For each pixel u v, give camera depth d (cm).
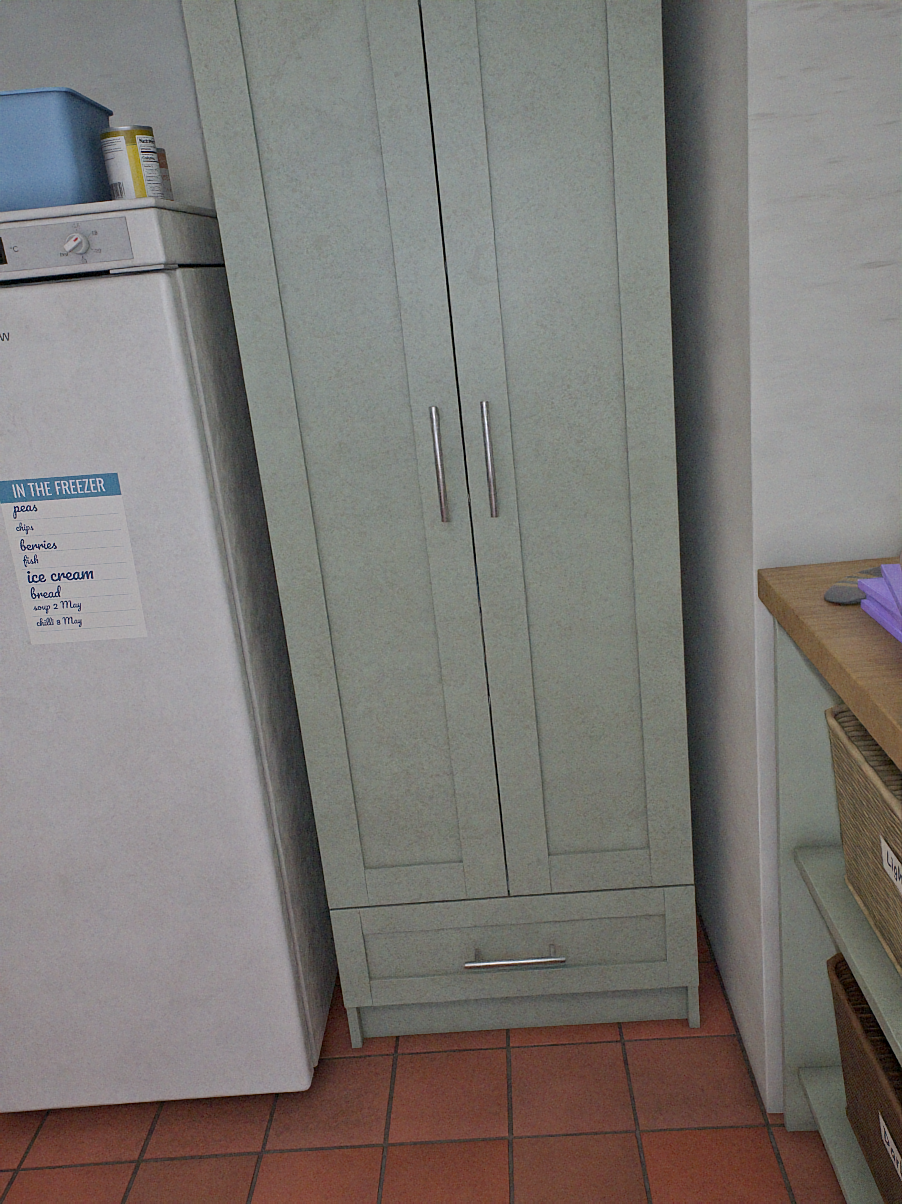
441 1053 188.3
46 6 185.8
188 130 190.8
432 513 159.1
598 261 148.1
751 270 130.2
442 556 161.1
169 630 152.7
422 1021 192.6
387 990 185.5
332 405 155.5
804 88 124.0
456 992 185.1
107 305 139.1
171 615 152.0
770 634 144.3
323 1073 186.8
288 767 180.3
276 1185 165.2
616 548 160.5
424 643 166.4
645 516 158.1
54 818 162.8
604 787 172.9
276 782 171.1
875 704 97.3
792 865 150.7
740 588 150.7
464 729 169.8
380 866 178.8
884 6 121.3
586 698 168.2
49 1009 173.6
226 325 165.5
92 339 140.5
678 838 174.3
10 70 189.0
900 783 138.3
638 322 149.6
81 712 157.2
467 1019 192.1
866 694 99.5
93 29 186.5
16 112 141.8
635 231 146.0
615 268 148.3
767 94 124.3
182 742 158.1
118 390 142.5
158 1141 176.4
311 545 161.3
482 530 159.6
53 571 150.6
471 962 178.5
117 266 137.9
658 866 176.0
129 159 151.8
